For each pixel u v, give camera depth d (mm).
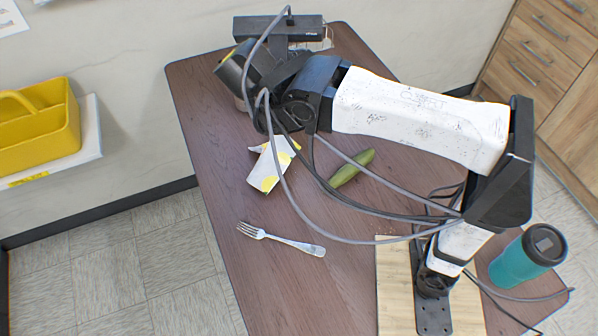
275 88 422
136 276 1448
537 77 1624
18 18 831
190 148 915
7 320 1300
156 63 1121
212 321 1350
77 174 1337
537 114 1692
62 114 949
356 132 404
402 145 927
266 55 423
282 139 873
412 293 692
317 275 724
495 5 1569
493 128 335
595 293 1396
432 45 1616
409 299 685
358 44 1181
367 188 849
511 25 1662
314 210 813
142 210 1633
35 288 1398
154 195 1630
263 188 823
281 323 668
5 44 867
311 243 766
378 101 368
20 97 850
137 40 1033
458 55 1761
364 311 682
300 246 758
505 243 764
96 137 987
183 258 1500
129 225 1586
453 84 1957
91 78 1061
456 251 515
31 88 963
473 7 1522
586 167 1517
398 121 369
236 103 970
